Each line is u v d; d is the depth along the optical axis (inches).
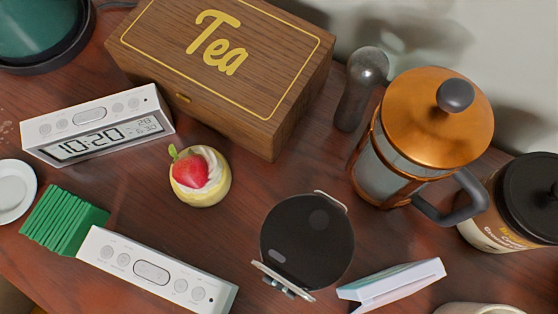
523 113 19.03
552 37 14.89
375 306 16.25
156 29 19.10
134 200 20.09
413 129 12.82
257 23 19.09
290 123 19.28
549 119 18.40
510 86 18.08
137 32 19.06
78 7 22.65
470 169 20.29
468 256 18.83
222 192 19.18
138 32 19.06
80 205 17.74
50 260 19.16
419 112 12.87
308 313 18.13
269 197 20.01
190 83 18.05
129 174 20.57
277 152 20.13
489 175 16.91
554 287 18.30
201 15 19.30
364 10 19.44
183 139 21.17
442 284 18.43
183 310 18.28
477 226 17.23
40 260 19.17
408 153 12.90
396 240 19.16
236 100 17.70
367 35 20.87
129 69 20.08
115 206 20.01
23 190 20.18
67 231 17.37
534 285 18.34
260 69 18.22
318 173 20.38
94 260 16.08
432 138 12.64
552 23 14.43
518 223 14.53
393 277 13.73
